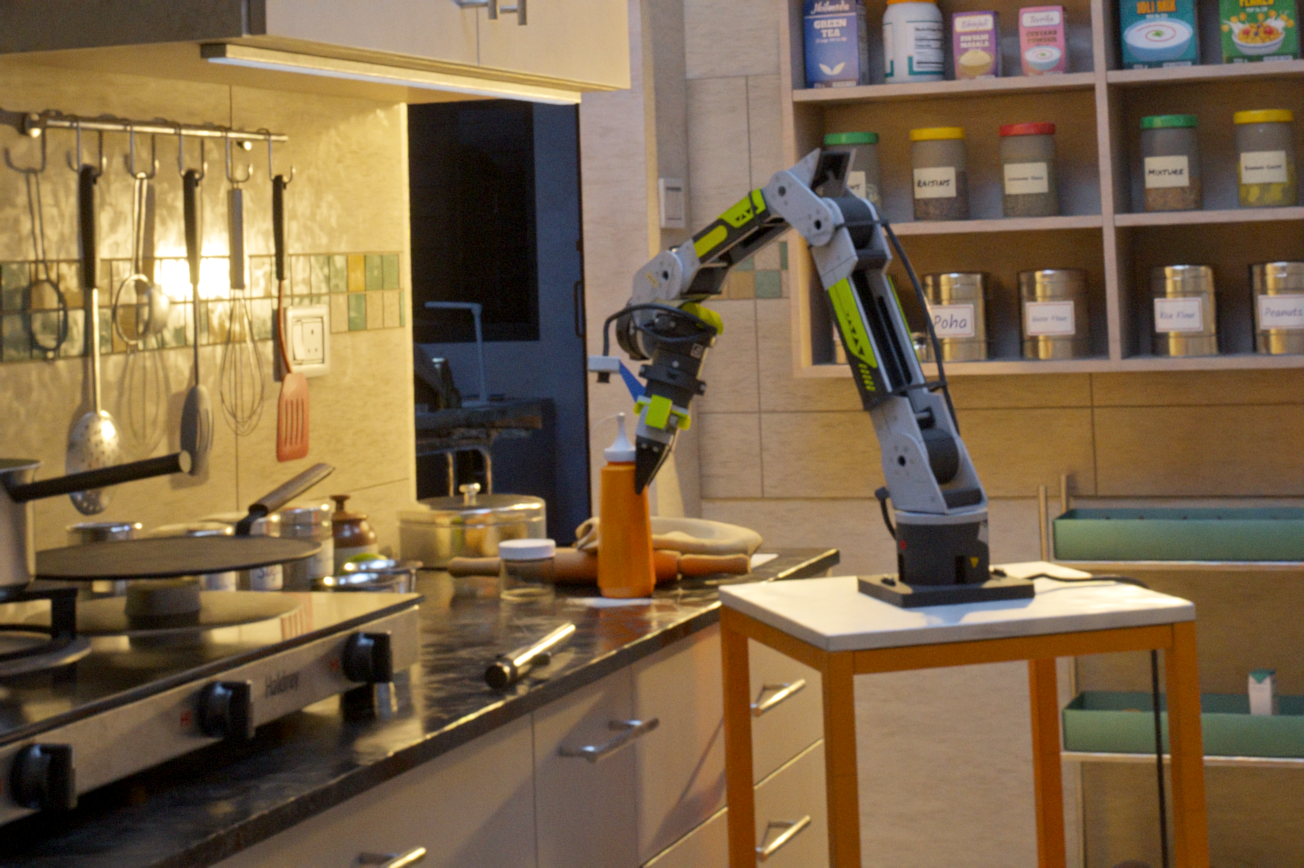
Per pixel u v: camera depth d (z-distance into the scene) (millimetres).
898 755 4250
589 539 2822
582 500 8690
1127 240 4107
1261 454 4086
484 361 8858
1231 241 4121
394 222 3286
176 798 1755
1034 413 4215
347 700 2128
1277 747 3831
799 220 2593
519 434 5271
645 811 2422
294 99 3045
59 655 1884
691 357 2738
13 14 2394
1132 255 4146
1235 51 4020
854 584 2569
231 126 2894
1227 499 4105
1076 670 4120
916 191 4155
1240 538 3876
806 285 4191
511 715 2105
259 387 2914
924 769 4233
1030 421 4216
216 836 1639
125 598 2204
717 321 2755
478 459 8703
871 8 4360
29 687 1759
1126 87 4166
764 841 2765
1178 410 4136
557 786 2219
